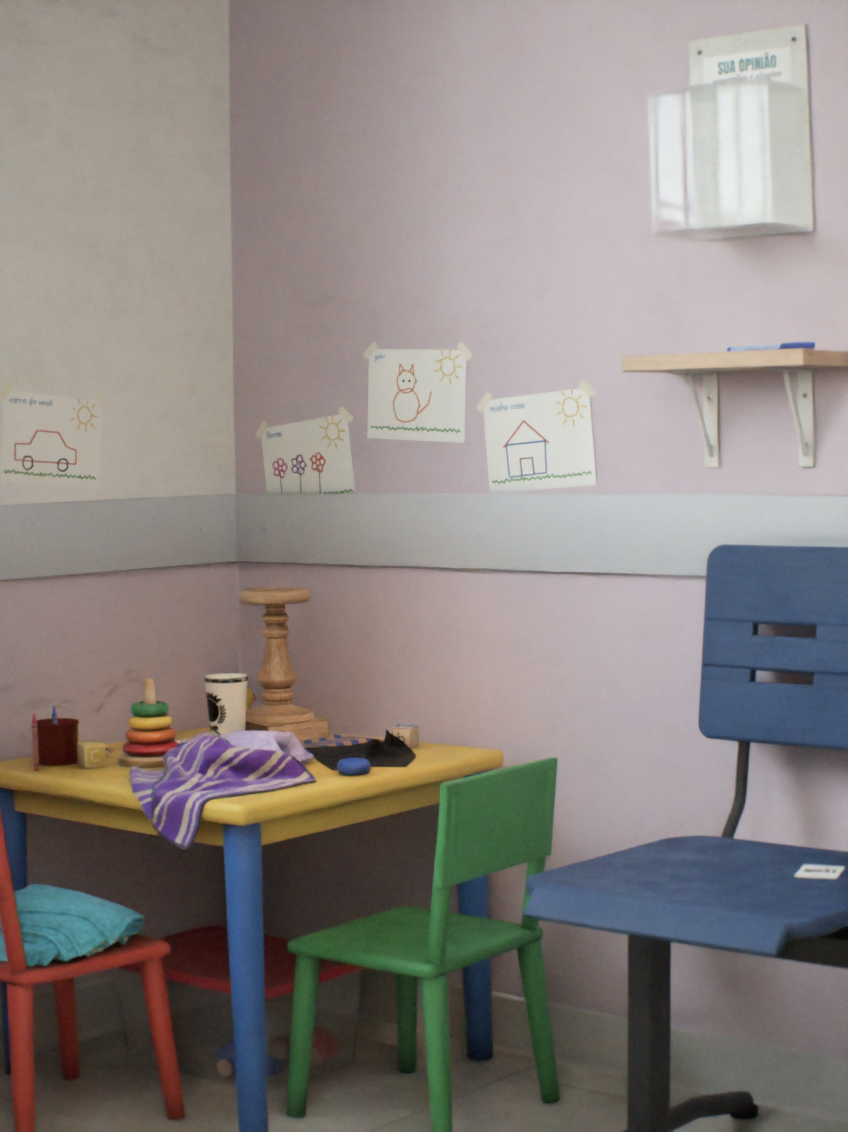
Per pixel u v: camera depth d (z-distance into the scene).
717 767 2.931
